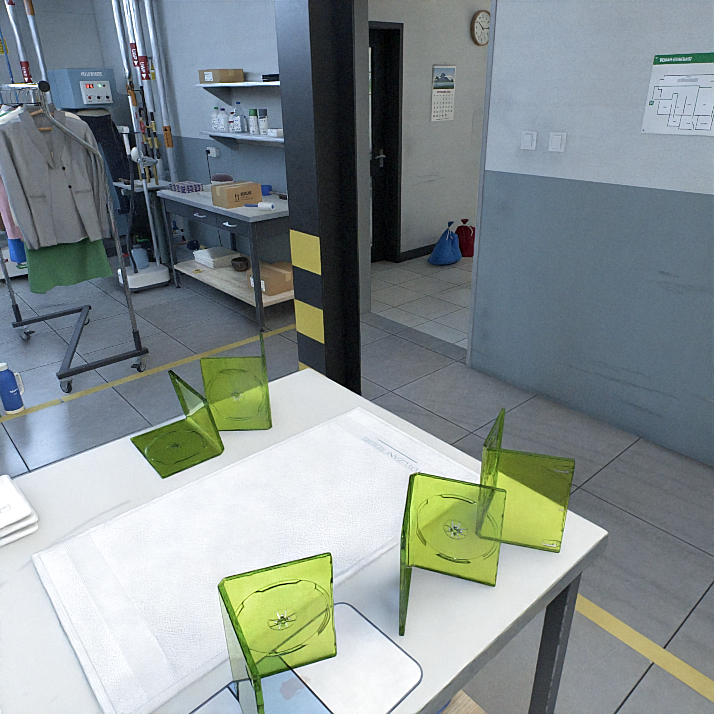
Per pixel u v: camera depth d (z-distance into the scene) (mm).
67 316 4579
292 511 1080
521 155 2927
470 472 1176
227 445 1291
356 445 1274
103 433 3009
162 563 968
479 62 5651
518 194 3006
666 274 2558
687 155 2356
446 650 814
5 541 1016
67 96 5615
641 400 2823
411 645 823
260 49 4308
